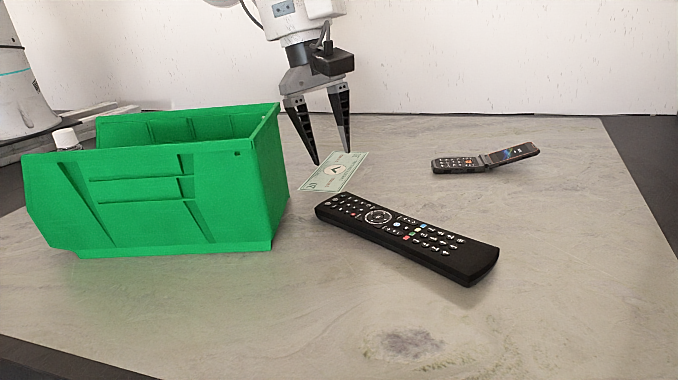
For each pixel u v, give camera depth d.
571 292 0.379
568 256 0.425
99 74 1.162
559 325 0.346
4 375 0.387
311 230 0.516
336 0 0.572
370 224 0.473
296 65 0.602
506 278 0.404
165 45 1.050
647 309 0.353
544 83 0.807
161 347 0.366
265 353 0.349
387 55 0.880
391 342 0.347
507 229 0.478
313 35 0.587
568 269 0.407
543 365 0.314
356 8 0.855
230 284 0.436
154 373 0.341
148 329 0.388
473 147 0.705
